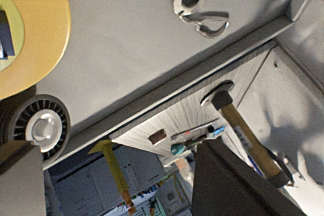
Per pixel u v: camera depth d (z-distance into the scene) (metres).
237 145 0.974
